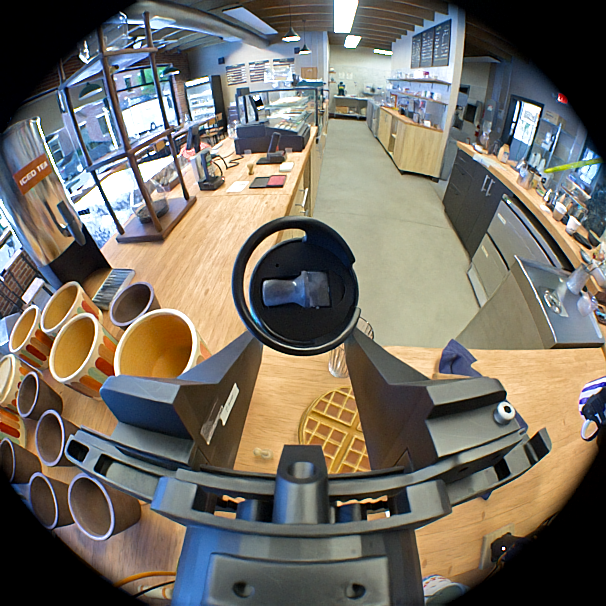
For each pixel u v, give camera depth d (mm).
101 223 1065
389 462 64
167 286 580
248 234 697
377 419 78
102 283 609
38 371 391
